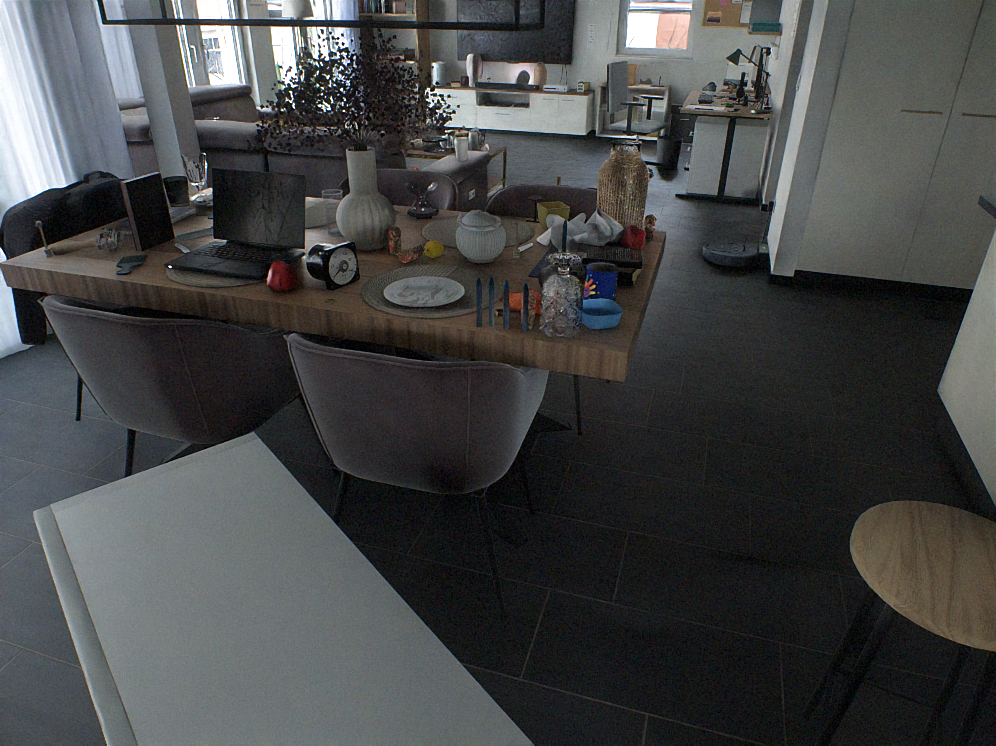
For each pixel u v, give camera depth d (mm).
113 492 1056
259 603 866
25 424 2590
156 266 1956
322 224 2323
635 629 1777
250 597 874
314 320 1722
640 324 1757
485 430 1503
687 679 1645
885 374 3028
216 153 3759
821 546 2056
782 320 3534
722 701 1593
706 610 1835
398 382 1402
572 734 1517
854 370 3057
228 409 1744
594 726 1535
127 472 2034
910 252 3698
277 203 2012
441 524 2127
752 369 3054
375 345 1936
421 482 1605
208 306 1806
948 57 3247
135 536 970
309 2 6528
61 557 930
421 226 2327
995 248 2270
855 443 2545
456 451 1515
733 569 1970
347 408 1496
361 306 1715
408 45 8611
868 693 1612
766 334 3381
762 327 3454
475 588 1896
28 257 2017
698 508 2208
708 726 1536
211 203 2475
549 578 1932
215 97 5310
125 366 1640
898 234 3675
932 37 3230
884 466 2419
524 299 1552
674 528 2122
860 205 3665
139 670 775
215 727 716
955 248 3622
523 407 1627
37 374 2936
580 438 2555
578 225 2152
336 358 1416
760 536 2093
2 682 1606
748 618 1811
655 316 3558
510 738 710
